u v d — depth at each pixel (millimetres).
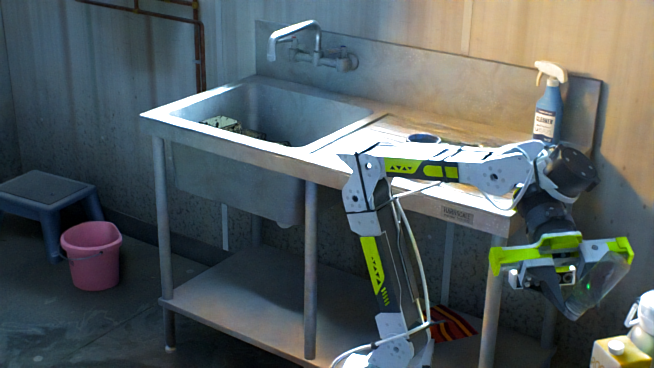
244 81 3096
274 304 3002
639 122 2458
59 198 3699
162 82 3511
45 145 4096
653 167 2476
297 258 3311
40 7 3799
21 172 4270
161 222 2897
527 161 1185
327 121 2948
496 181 1222
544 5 2509
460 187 2282
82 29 3687
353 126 2676
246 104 3098
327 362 2693
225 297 3040
